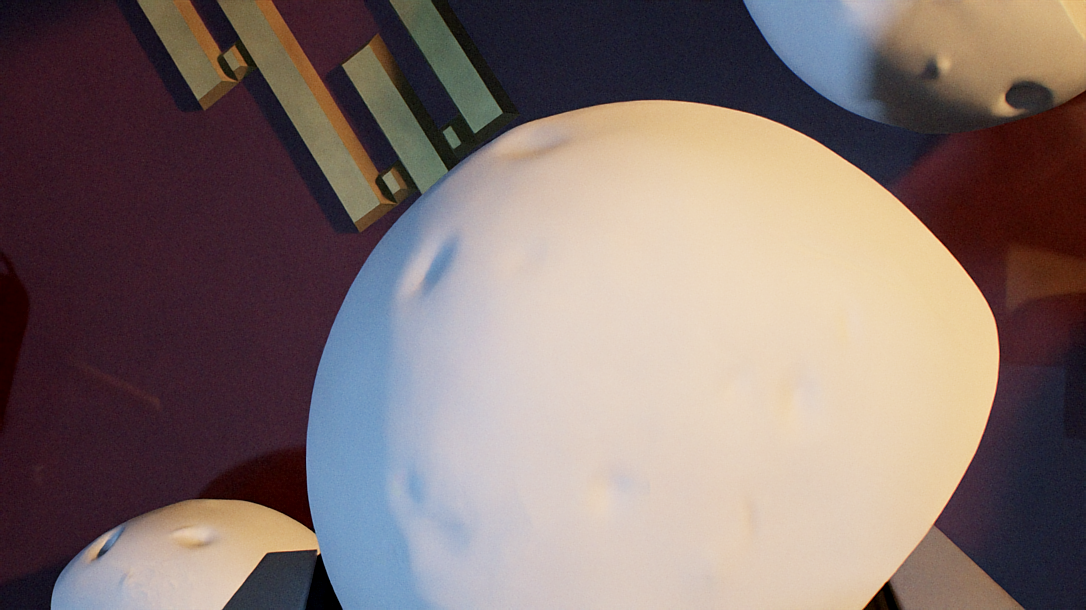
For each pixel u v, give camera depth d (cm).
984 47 24.1
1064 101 25.3
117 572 32.6
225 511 33.3
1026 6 23.6
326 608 18.3
